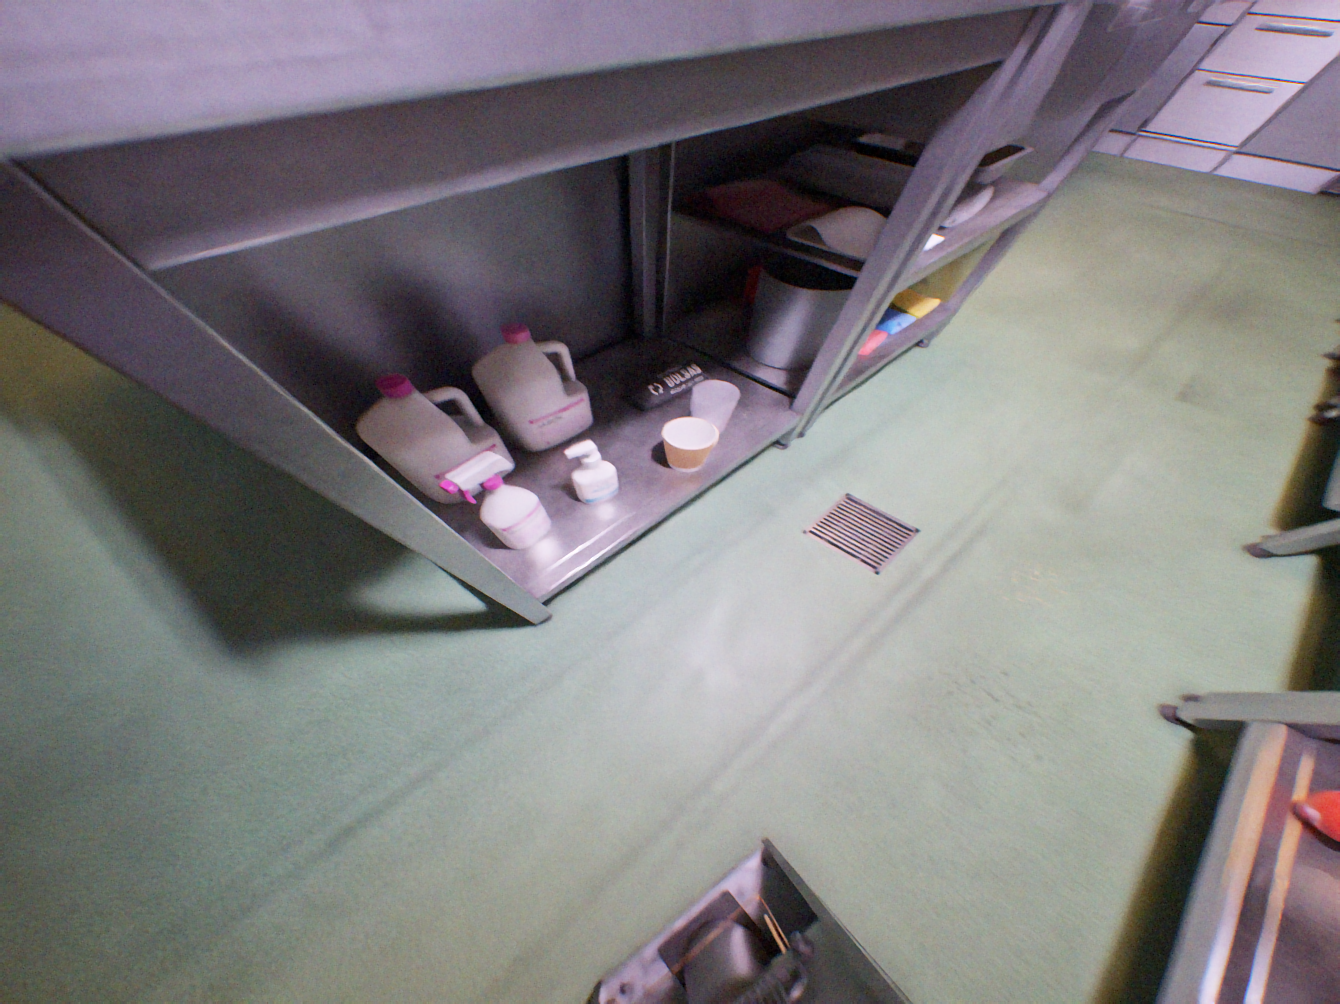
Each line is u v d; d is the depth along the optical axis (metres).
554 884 0.619
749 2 0.208
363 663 0.792
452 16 0.147
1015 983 0.572
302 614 0.843
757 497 1.036
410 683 0.773
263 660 0.791
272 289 0.581
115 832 0.642
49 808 0.657
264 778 0.686
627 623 0.847
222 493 1.008
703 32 0.205
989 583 0.915
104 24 0.108
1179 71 2.268
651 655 0.812
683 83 0.231
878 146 0.933
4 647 0.794
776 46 0.251
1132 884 0.633
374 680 0.775
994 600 0.893
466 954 0.576
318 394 0.725
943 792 0.695
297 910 0.597
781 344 1.009
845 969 0.378
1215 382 1.338
